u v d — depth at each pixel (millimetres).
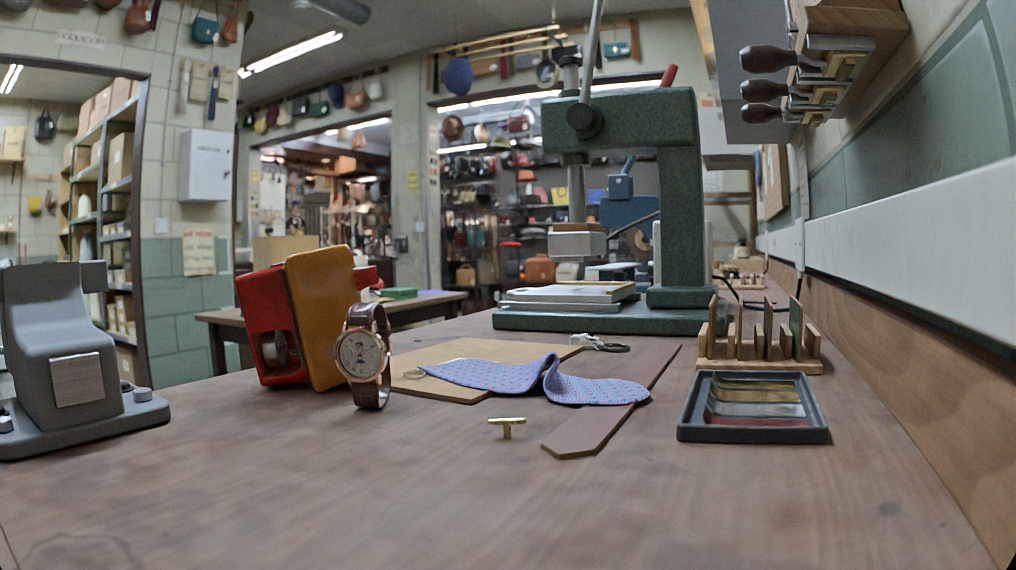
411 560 183
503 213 8101
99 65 1979
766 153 1598
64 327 282
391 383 452
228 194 2819
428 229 4669
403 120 4722
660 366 489
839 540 160
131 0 2080
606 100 752
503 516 223
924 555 127
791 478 227
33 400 220
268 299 423
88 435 253
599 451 298
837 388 367
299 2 2763
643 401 393
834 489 204
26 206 3690
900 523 156
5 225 3436
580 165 812
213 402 383
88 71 1974
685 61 3615
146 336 2406
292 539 191
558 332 736
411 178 4708
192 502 209
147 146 2383
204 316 1932
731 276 1313
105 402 274
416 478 265
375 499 238
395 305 2280
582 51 3959
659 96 717
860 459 230
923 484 180
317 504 227
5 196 3407
